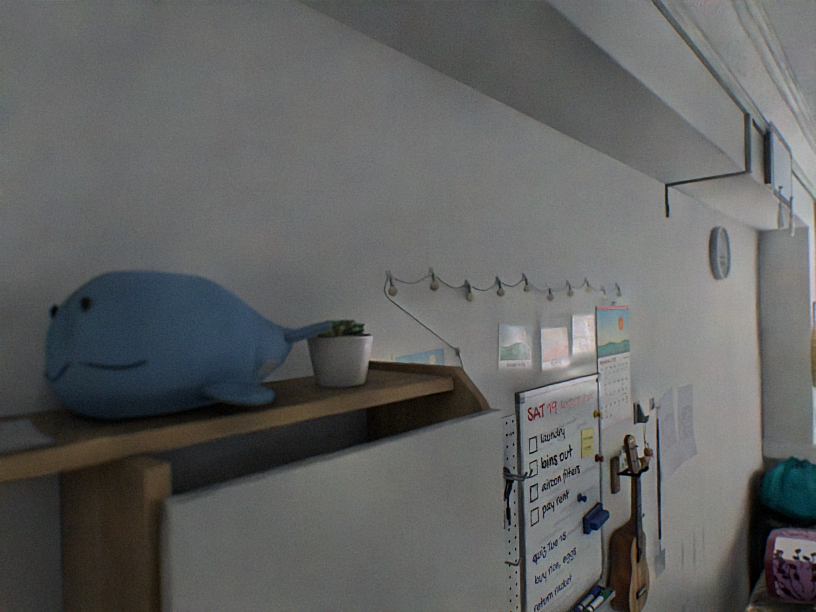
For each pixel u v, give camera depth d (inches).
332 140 32.36
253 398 18.05
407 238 37.21
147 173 24.26
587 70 40.50
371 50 34.94
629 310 68.29
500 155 46.30
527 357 48.97
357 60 34.00
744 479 117.90
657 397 75.74
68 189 21.92
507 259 46.84
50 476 20.74
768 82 73.21
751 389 125.41
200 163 26.13
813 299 132.90
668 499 78.57
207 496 15.43
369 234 34.51
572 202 56.61
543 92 44.50
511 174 47.59
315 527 18.27
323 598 18.47
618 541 60.79
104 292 17.42
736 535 111.11
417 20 32.94
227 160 27.20
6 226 20.36
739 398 115.58
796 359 130.80
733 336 112.32
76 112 22.18
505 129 46.98
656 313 76.06
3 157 20.33
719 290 103.95
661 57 46.80
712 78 60.29
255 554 16.55
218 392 18.12
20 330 20.63
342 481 19.19
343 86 33.09
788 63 71.18
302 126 30.72
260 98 28.70
